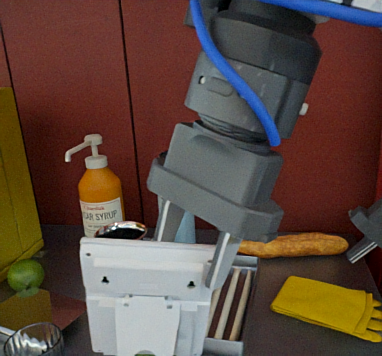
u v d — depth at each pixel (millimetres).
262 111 257
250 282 713
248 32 253
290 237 824
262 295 694
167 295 352
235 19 257
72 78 920
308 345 572
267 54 254
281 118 272
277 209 306
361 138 850
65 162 998
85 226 832
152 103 906
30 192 865
